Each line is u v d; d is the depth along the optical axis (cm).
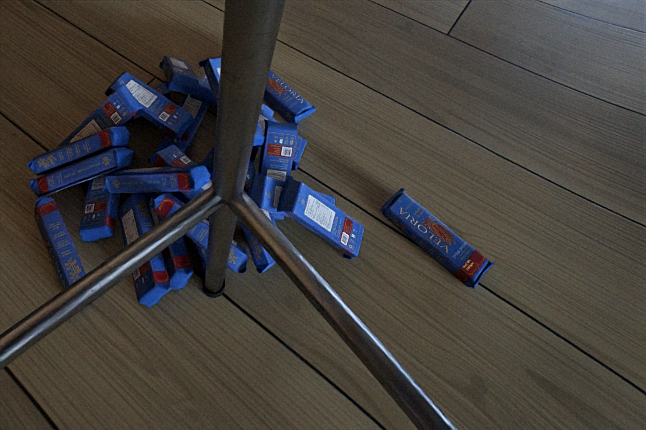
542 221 56.8
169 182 49.4
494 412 45.2
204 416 43.8
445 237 52.8
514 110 67.4
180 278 48.7
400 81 70.4
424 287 51.5
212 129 64.0
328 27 77.6
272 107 66.5
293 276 25.1
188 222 26.6
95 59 71.9
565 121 66.3
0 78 69.0
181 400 44.5
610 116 67.1
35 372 45.7
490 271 52.9
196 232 48.2
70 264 48.6
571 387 47.0
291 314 49.4
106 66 71.0
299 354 47.1
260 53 16.3
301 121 65.3
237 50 16.2
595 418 46.0
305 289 24.7
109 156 52.5
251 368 46.3
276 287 51.1
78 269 48.5
